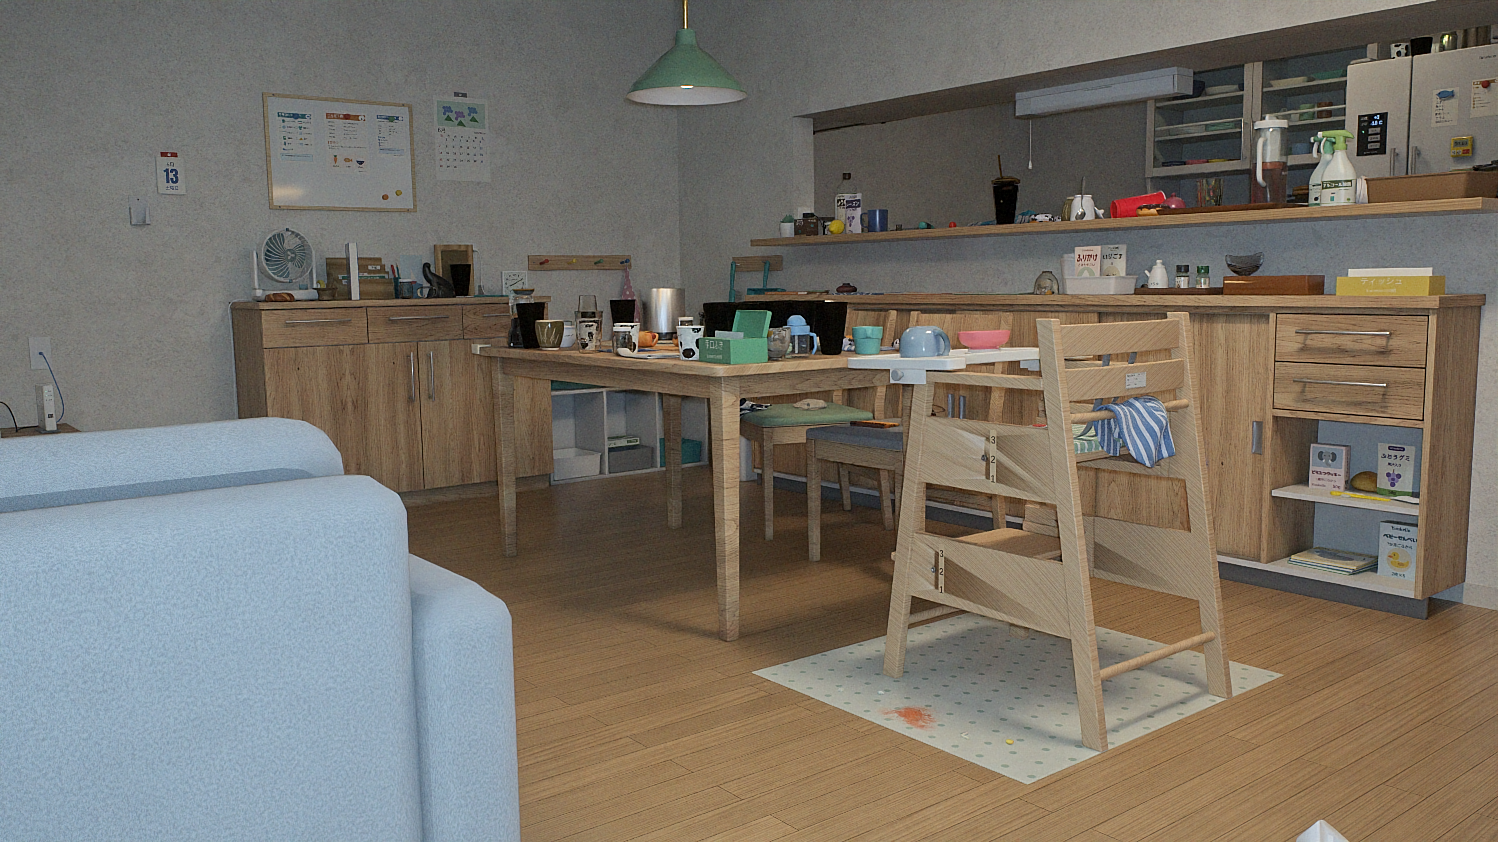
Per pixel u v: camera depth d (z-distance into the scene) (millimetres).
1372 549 3390
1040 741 2303
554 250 5565
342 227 4946
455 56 5185
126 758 1109
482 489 5049
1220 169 6013
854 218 4724
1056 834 1922
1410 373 3010
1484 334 3115
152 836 1129
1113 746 2272
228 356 4711
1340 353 3146
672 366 2978
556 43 5480
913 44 4626
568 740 2350
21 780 1057
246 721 1175
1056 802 2039
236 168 4669
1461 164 4795
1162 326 2461
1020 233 4076
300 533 1192
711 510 4681
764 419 4062
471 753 1330
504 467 3889
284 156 4768
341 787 1241
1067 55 4069
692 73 3350
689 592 3454
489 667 1335
